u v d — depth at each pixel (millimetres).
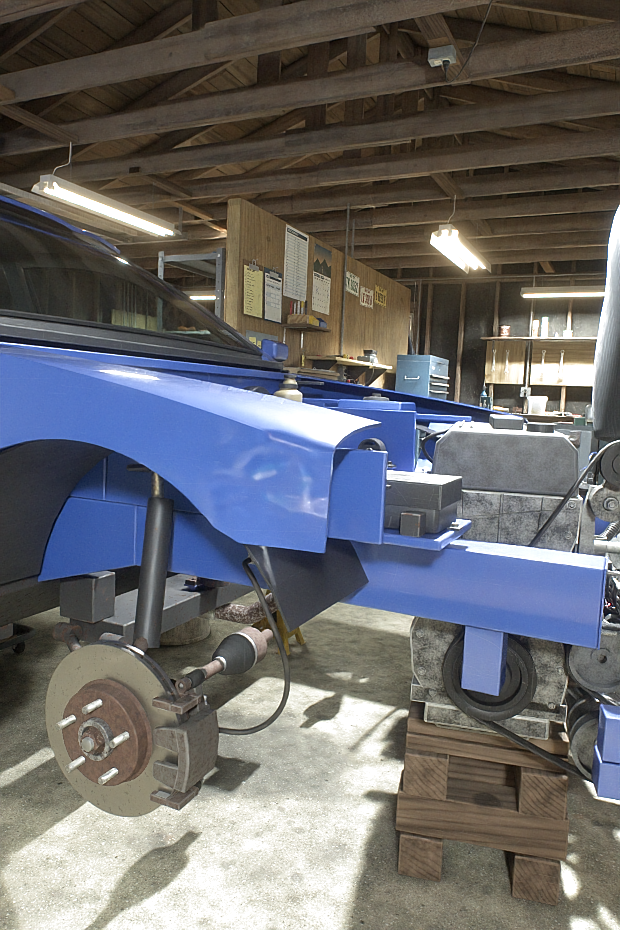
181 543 1288
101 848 1468
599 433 1762
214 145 4545
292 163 7044
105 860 1431
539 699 1210
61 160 5984
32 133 4421
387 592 1117
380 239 6623
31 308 3006
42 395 999
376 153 5368
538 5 4253
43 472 1236
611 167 4597
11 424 1014
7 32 4532
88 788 1129
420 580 1091
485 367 8074
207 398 919
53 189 4128
